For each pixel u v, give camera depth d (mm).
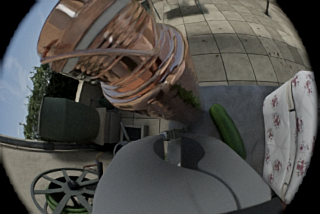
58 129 689
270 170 87
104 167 829
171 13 1482
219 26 985
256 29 641
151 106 59
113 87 53
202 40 1104
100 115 1231
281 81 498
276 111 95
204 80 1041
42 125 531
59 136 716
